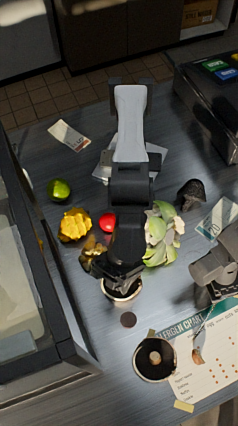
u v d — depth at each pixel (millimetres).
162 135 1211
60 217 1075
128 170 616
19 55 2492
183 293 955
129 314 921
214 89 1067
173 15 2449
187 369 861
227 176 1126
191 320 919
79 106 2529
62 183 1050
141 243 570
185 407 818
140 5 2278
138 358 849
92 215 1074
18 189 534
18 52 2467
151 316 928
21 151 1198
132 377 858
